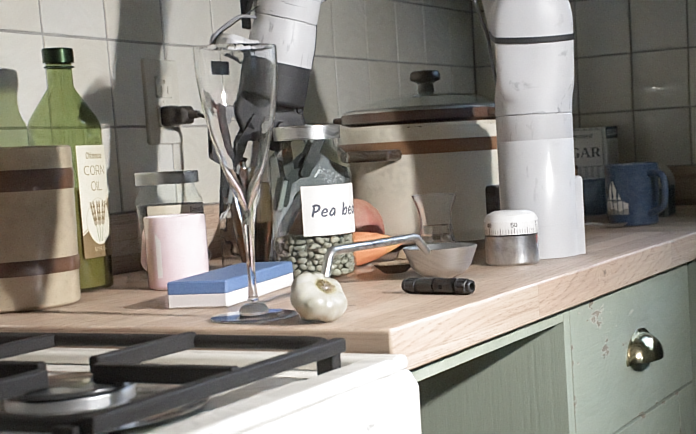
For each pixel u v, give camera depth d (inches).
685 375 70.47
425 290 48.05
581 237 61.02
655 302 65.89
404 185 66.44
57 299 50.90
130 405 29.11
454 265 52.65
